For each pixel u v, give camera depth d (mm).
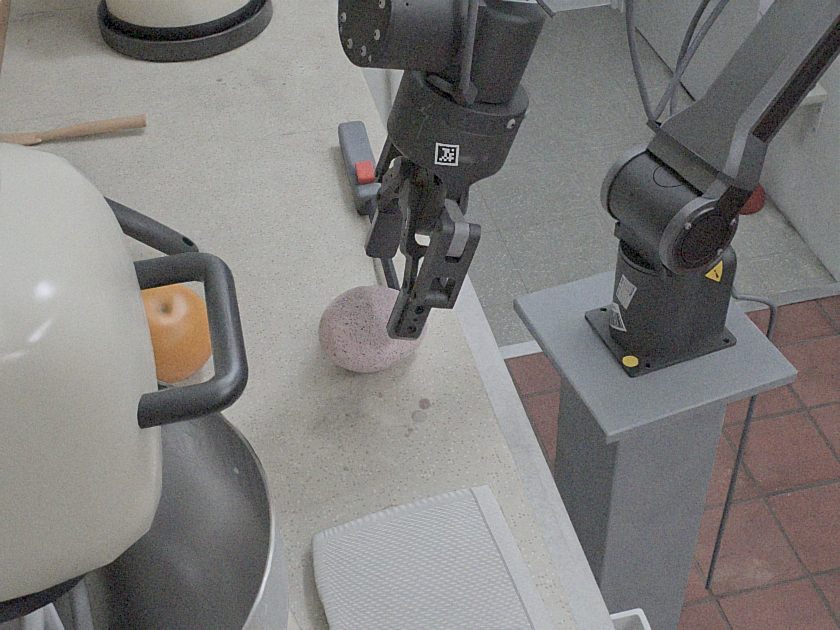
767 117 735
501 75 603
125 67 1086
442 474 687
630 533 952
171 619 544
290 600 623
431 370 756
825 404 1929
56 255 315
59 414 307
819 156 2149
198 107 1024
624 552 968
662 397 814
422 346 774
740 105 735
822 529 1730
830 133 2095
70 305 306
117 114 1020
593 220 2342
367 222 883
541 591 621
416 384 746
